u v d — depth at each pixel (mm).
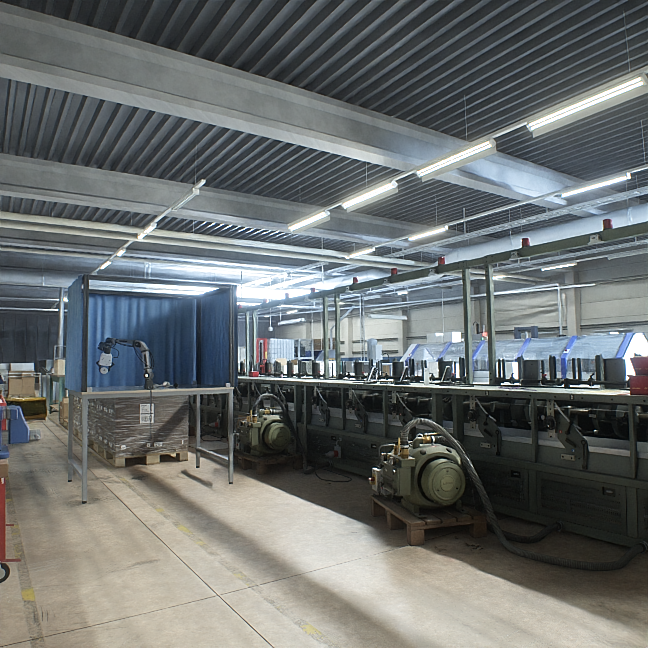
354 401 5232
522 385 4024
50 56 5786
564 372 9643
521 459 3586
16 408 1366
